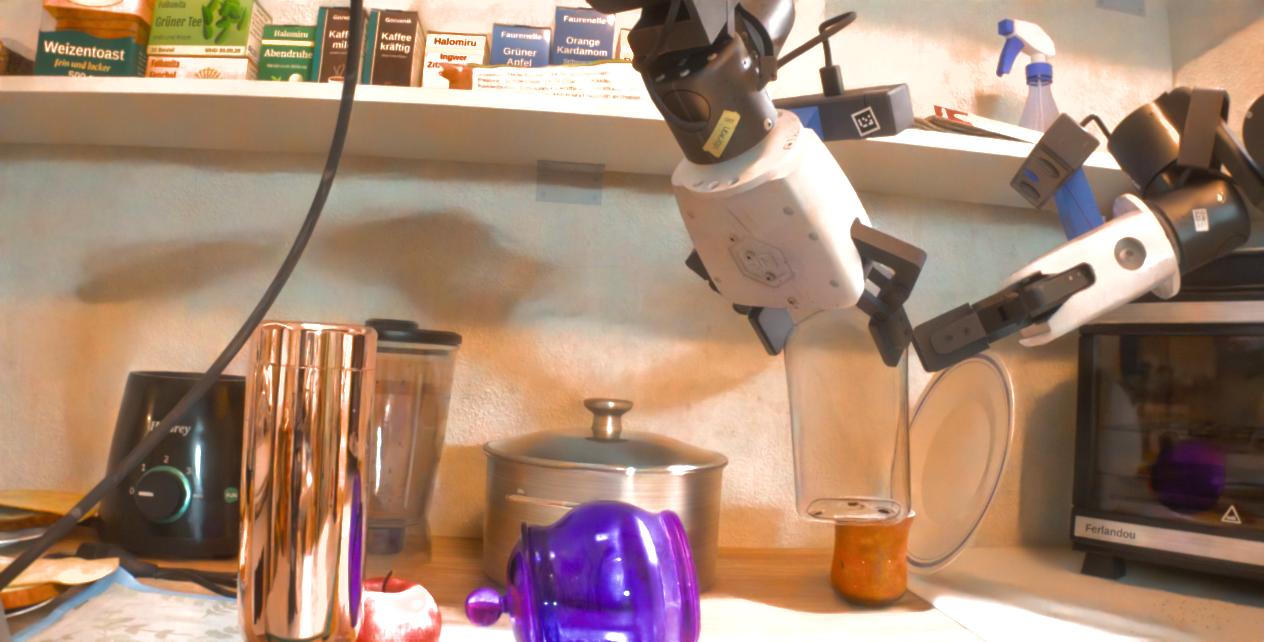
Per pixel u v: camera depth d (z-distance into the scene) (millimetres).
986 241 1075
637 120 801
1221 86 1062
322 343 460
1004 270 1075
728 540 1019
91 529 835
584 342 1021
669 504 753
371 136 910
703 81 417
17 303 961
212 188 994
